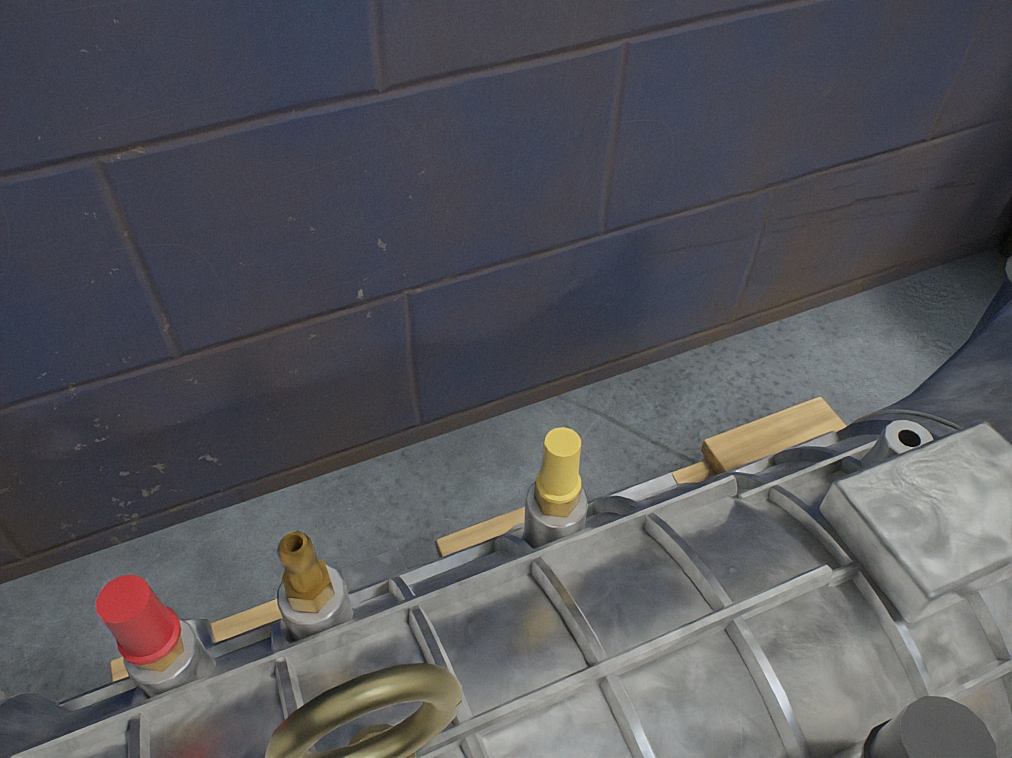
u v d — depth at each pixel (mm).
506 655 356
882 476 387
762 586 375
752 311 1050
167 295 683
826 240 1005
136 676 352
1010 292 580
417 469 940
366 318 791
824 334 1075
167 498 857
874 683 358
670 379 1026
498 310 857
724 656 355
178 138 593
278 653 366
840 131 874
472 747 324
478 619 374
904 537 367
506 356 916
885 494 381
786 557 385
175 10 533
